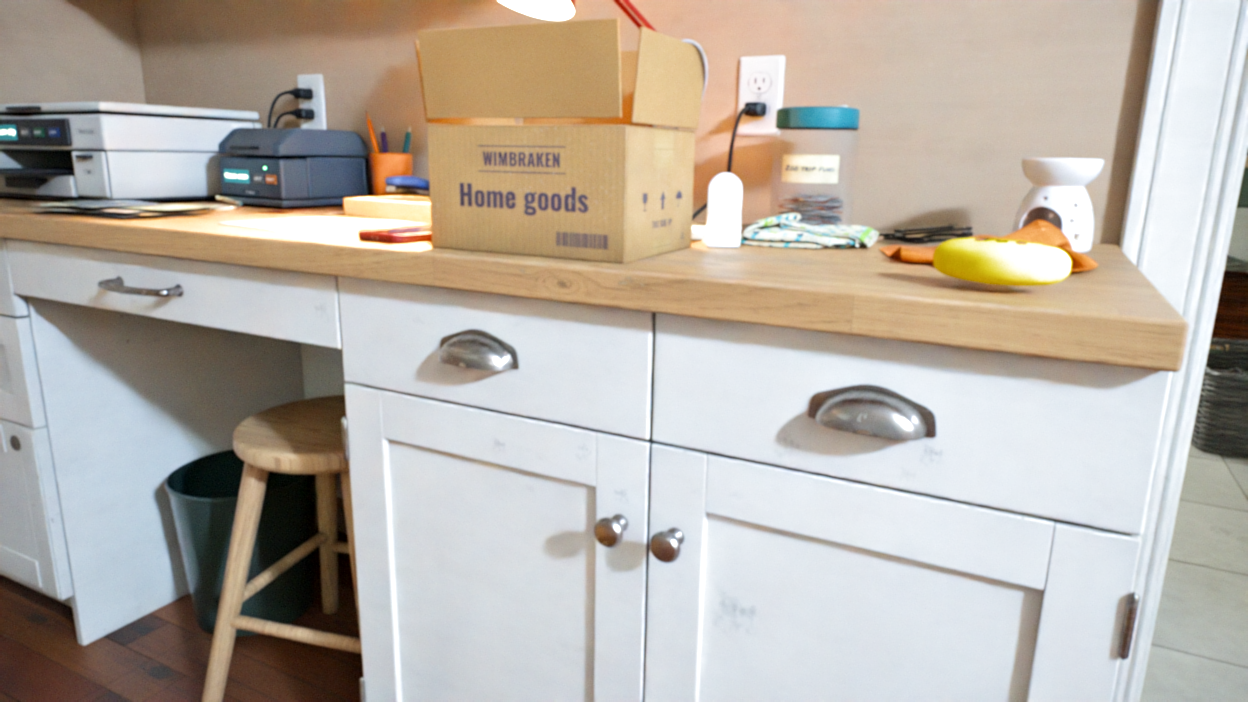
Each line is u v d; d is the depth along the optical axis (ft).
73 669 4.373
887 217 3.742
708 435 2.369
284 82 5.352
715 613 2.513
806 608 2.363
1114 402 1.861
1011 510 2.018
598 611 2.695
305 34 5.181
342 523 5.975
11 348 4.148
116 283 3.559
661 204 2.639
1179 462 3.364
